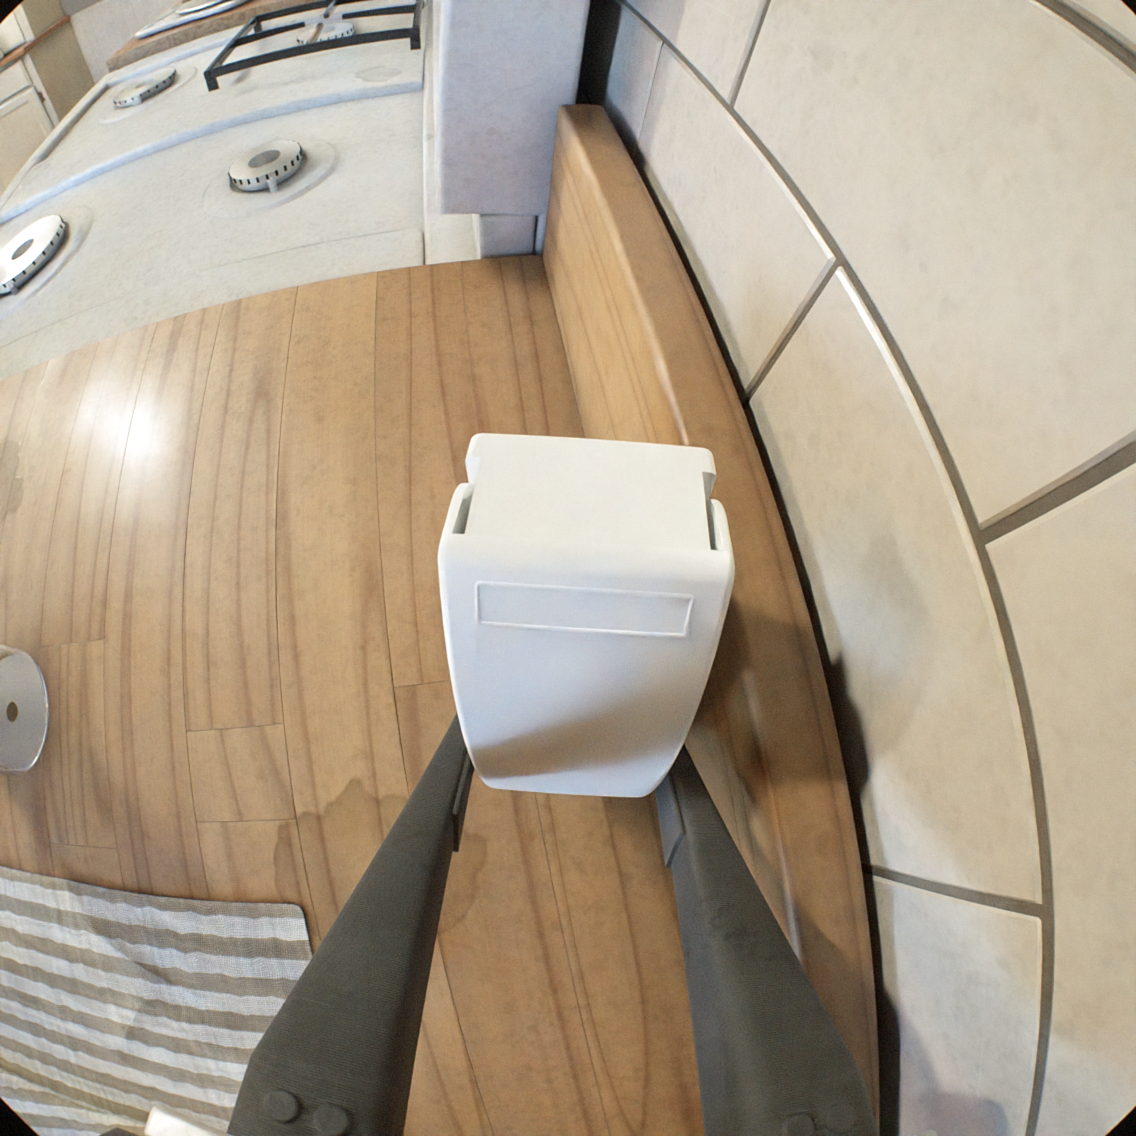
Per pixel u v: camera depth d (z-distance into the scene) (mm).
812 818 96
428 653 187
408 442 212
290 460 204
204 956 136
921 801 86
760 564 113
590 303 180
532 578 68
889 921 92
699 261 147
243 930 143
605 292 160
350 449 209
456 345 231
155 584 180
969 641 74
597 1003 151
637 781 102
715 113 114
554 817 173
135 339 217
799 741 101
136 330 219
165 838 150
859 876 93
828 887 92
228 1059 121
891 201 70
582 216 170
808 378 108
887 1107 78
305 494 200
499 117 179
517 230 243
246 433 206
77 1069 98
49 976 113
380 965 57
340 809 165
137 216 297
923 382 76
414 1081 132
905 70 54
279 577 189
